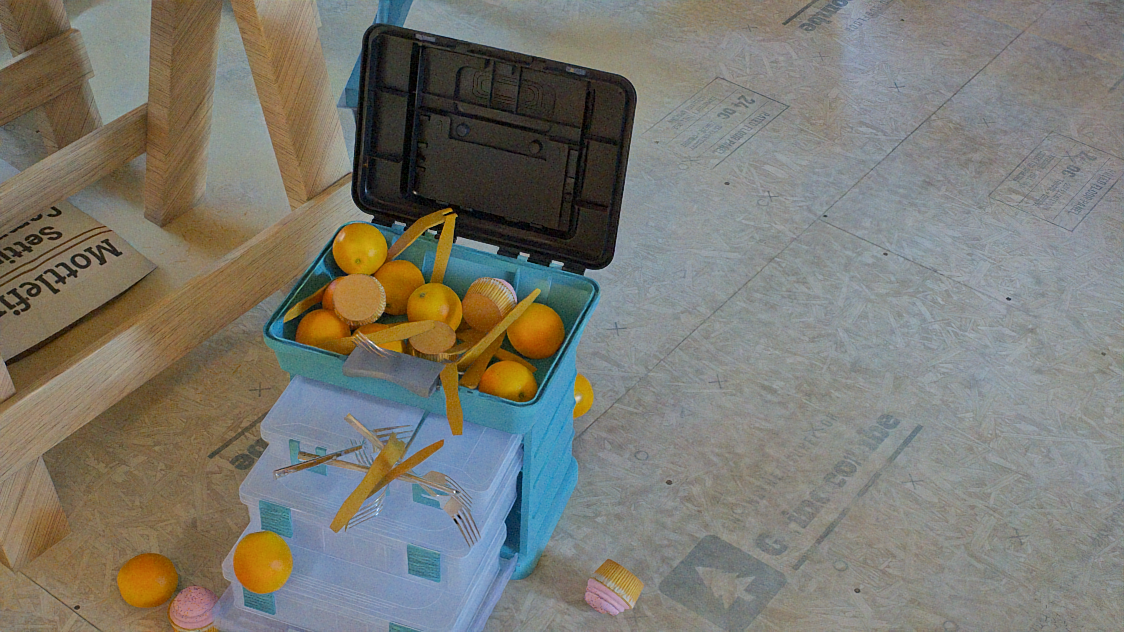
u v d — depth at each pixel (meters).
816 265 2.530
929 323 2.437
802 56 2.973
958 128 2.817
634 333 2.402
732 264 2.526
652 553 2.091
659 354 2.370
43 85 2.546
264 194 2.622
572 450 2.222
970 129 2.815
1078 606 2.046
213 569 2.052
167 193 2.504
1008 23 3.078
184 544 2.080
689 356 2.368
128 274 2.388
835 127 2.808
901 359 2.376
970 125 2.824
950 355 2.385
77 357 2.019
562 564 2.073
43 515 2.050
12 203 2.290
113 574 2.041
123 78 2.856
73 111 2.625
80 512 2.115
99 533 2.090
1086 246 2.584
